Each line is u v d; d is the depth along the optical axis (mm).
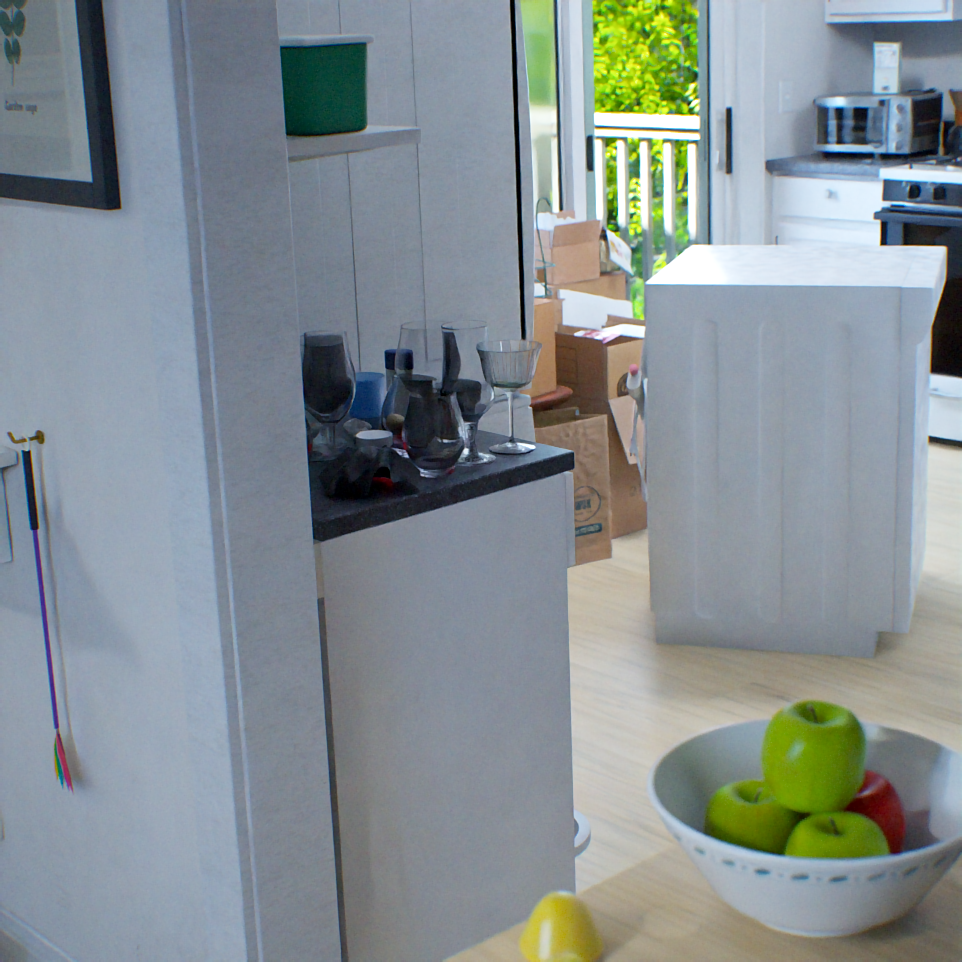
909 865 1132
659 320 4057
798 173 6256
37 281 2289
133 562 2253
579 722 3832
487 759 2496
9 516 2495
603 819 3381
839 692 3936
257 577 2107
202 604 2106
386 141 2186
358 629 2293
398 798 2394
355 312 2797
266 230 2029
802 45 6334
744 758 1333
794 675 4042
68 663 2452
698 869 1216
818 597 4124
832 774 1202
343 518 2244
